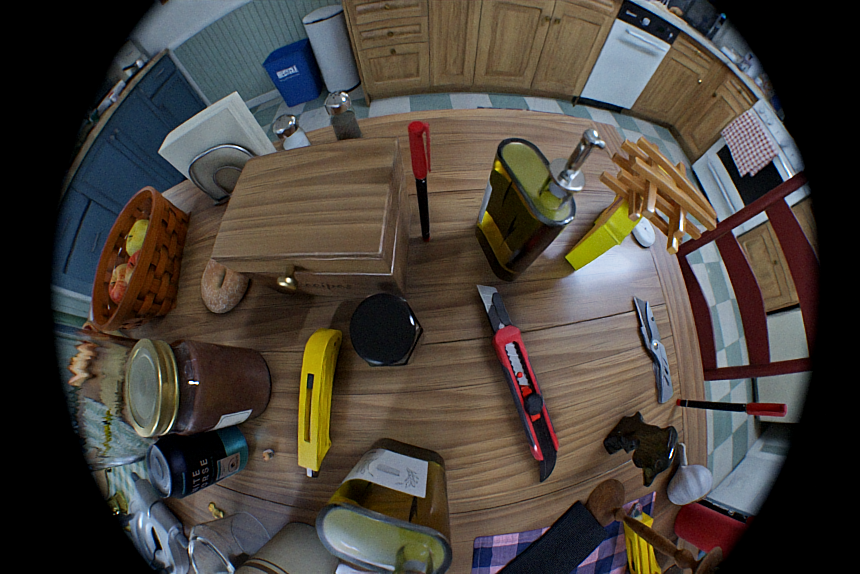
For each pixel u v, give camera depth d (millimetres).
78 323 205
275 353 218
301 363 215
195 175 221
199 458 119
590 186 276
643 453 134
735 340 881
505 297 233
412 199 267
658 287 234
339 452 191
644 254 247
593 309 228
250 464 180
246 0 727
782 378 519
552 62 1109
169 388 92
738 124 689
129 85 514
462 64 1172
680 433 178
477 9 834
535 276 239
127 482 136
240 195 149
